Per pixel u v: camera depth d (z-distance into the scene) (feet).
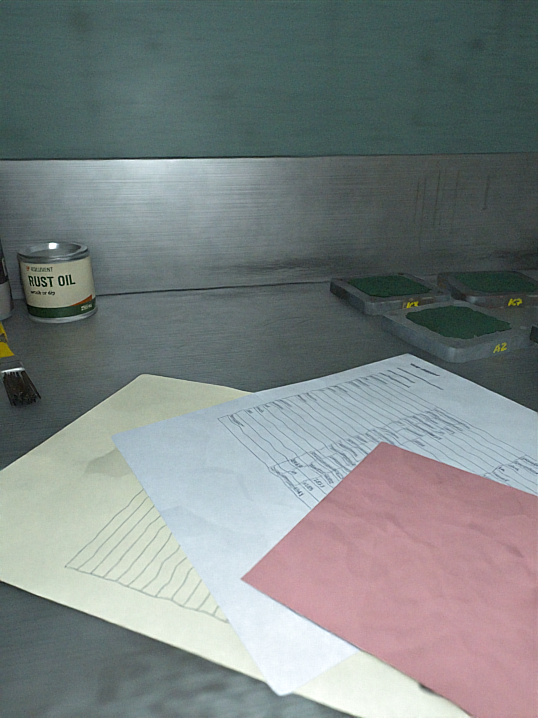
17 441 1.201
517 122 2.365
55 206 2.047
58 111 1.976
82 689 0.678
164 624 0.757
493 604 0.788
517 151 2.416
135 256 2.182
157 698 0.667
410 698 0.663
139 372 1.532
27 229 2.057
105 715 0.648
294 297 2.192
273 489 1.033
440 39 2.165
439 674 0.683
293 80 2.105
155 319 1.946
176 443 1.180
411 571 0.843
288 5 2.004
